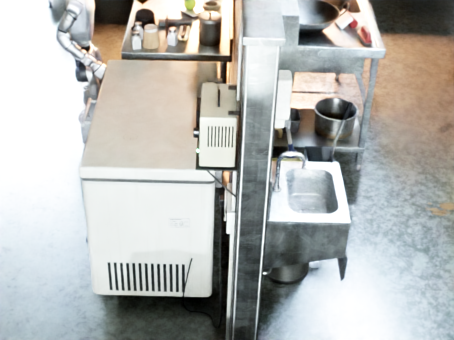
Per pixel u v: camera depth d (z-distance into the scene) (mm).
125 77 4001
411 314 3877
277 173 3204
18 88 5565
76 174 4742
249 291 3264
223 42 4363
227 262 4148
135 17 4371
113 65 4102
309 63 4931
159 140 3536
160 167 3366
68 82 5656
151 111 3738
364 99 4680
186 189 3417
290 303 3916
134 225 3543
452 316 3873
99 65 4260
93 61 4252
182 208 3482
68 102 5427
